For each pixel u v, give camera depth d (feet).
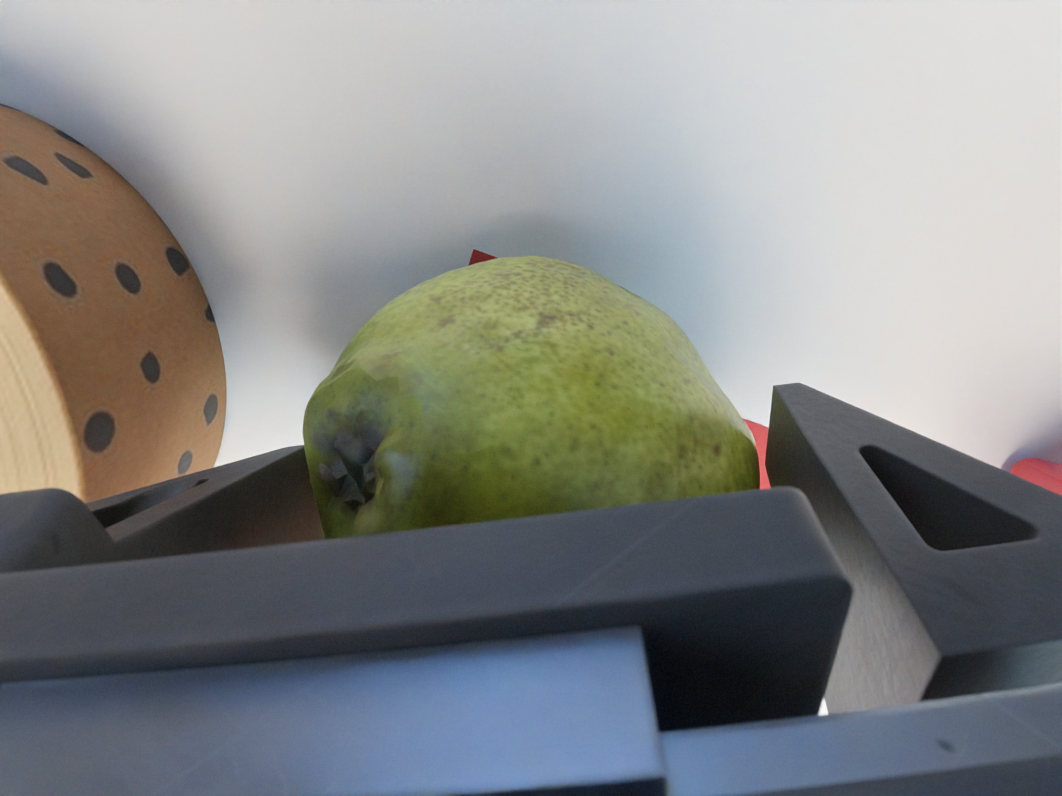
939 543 0.242
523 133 0.403
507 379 0.237
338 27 0.380
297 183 0.406
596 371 0.247
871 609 0.216
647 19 0.387
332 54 0.384
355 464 0.240
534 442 0.224
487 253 0.425
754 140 0.411
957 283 0.447
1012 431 0.485
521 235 0.423
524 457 0.222
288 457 0.284
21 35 0.371
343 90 0.390
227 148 0.397
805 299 0.445
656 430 0.243
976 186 0.427
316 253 0.419
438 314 0.266
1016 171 0.425
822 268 0.439
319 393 0.257
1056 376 0.473
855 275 0.442
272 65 0.384
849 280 0.443
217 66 0.382
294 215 0.411
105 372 0.307
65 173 0.342
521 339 0.251
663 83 0.398
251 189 0.405
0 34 0.370
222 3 0.372
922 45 0.398
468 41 0.386
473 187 0.412
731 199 0.422
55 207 0.314
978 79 0.406
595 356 0.252
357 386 0.243
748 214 0.426
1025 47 0.401
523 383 0.236
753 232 0.429
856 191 0.424
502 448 0.222
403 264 0.424
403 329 0.263
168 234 0.403
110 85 0.382
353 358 0.260
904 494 0.247
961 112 0.412
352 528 0.240
